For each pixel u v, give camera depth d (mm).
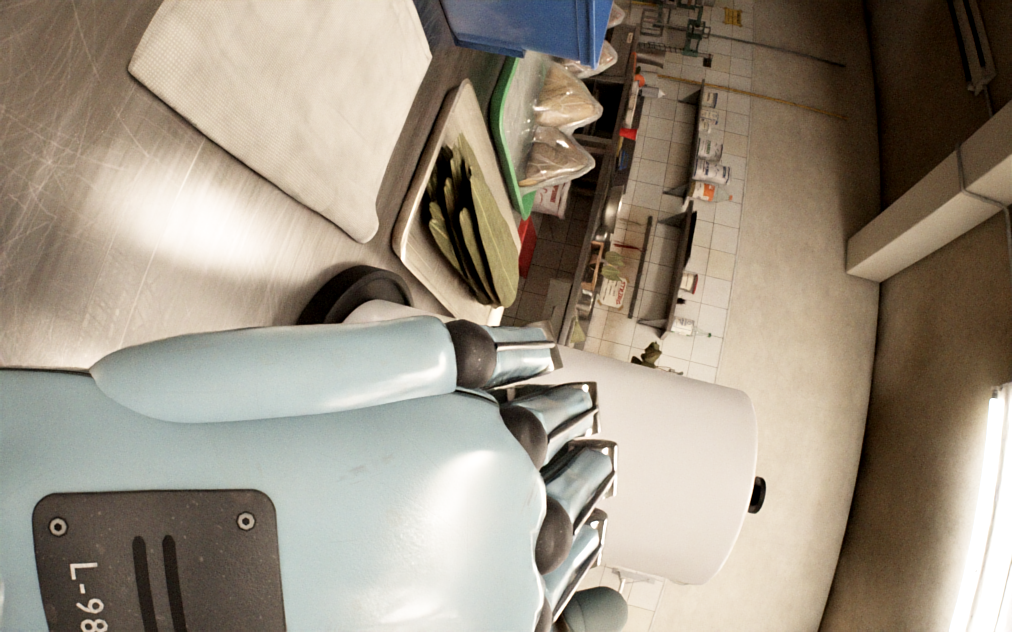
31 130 118
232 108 193
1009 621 1064
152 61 149
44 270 135
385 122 331
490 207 501
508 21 360
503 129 549
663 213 3223
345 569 74
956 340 1872
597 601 133
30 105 115
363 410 87
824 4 3419
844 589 2232
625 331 3072
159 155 172
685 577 258
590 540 139
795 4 3470
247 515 68
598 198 2670
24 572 51
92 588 55
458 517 84
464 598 83
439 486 83
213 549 66
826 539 2471
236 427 77
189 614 62
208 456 71
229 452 73
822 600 2373
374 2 276
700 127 3171
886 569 1928
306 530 73
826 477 2572
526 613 90
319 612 72
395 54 319
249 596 67
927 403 2010
